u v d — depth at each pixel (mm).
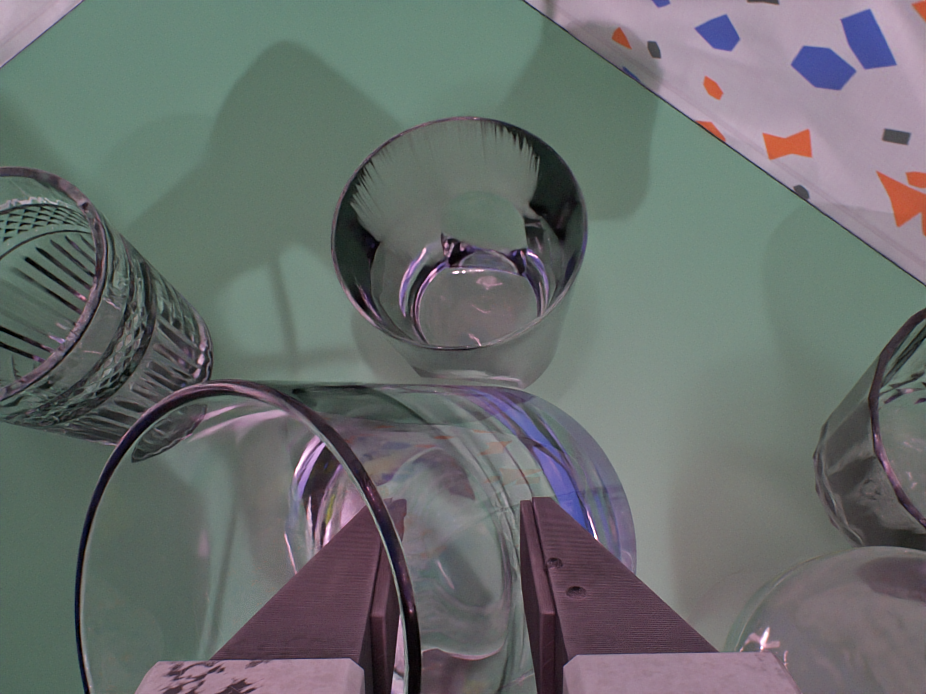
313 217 361
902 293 316
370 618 100
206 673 83
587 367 322
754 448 304
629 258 335
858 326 314
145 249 366
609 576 106
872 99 266
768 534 293
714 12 293
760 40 285
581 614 97
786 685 80
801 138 308
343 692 80
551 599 102
